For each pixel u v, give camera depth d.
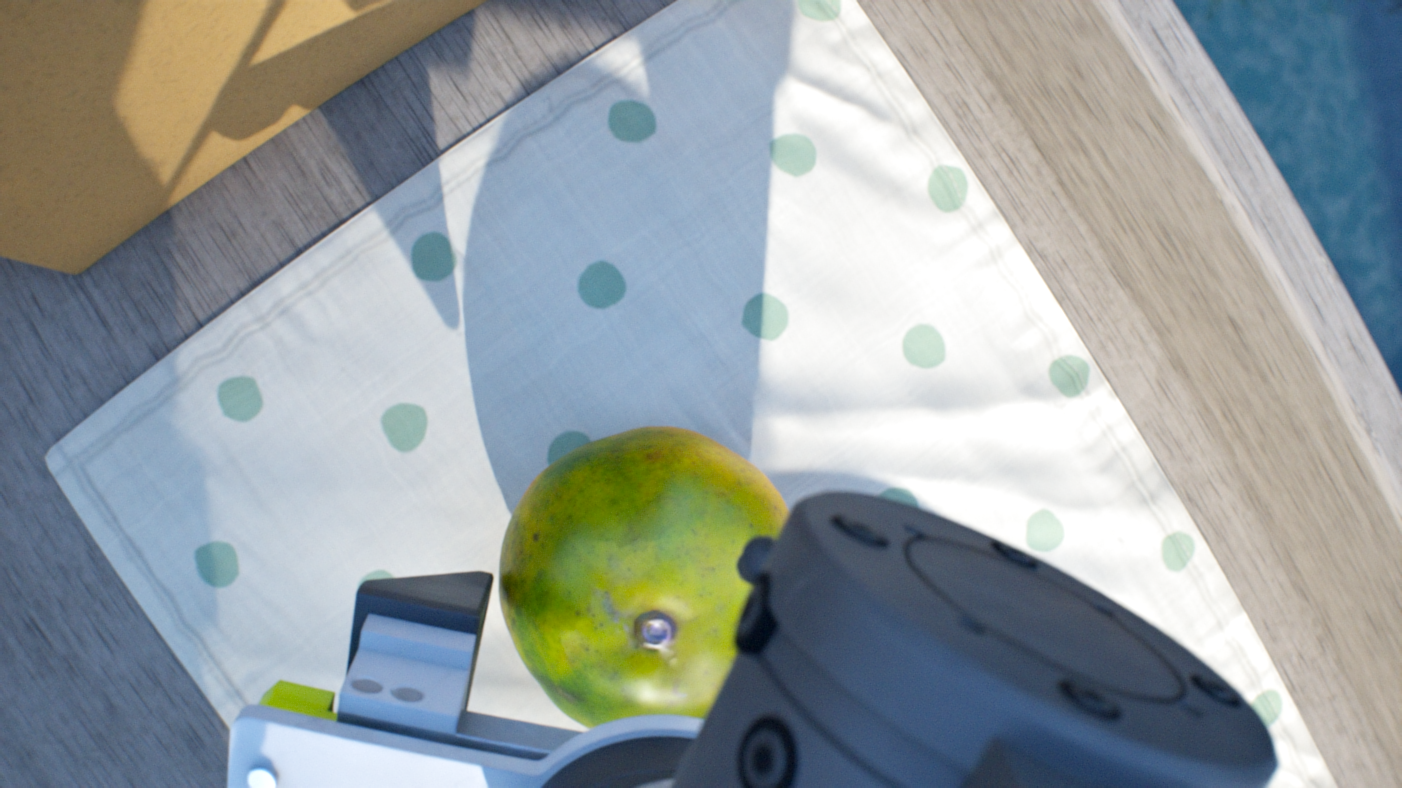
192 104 0.258
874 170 0.343
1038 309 0.350
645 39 0.333
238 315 0.317
